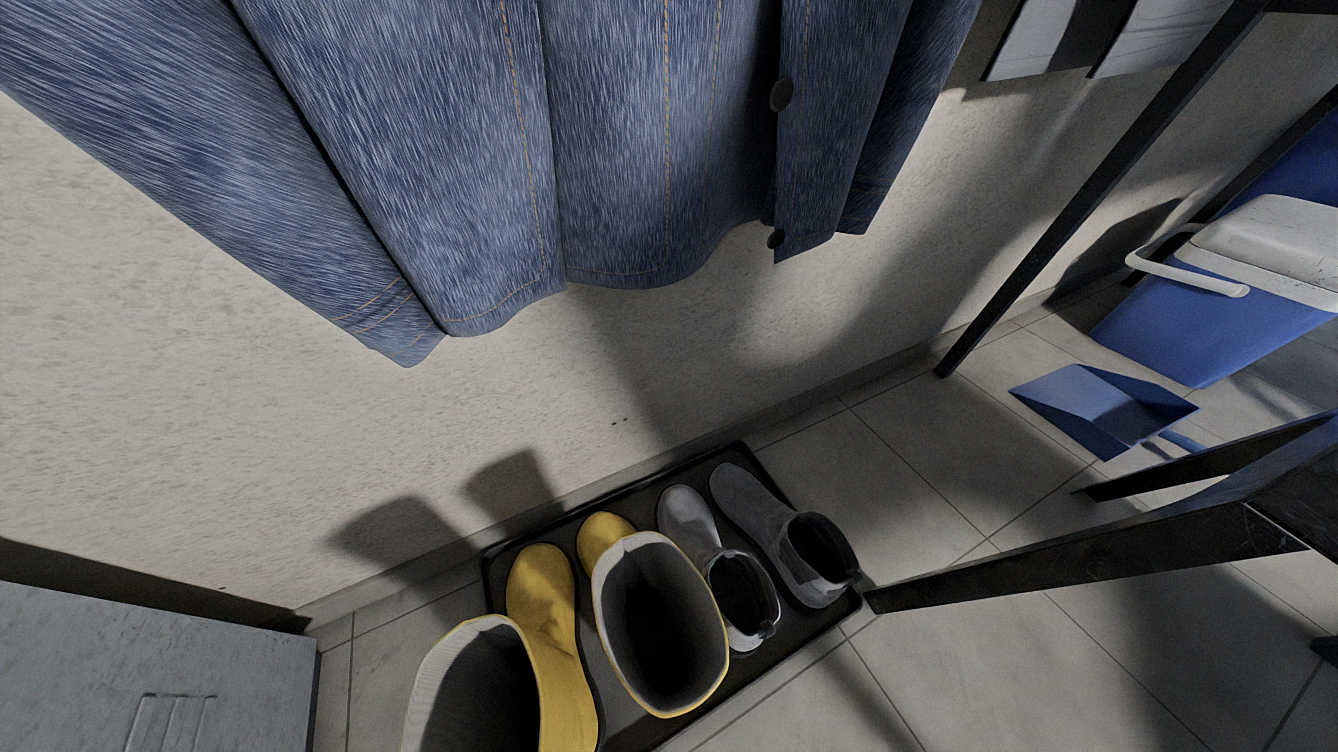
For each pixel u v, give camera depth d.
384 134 0.166
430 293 0.214
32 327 0.226
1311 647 0.559
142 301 0.240
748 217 0.355
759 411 0.775
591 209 0.244
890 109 0.288
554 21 0.172
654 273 0.283
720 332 0.535
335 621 0.577
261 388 0.308
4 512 0.286
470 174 0.210
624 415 0.569
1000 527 0.681
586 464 0.617
